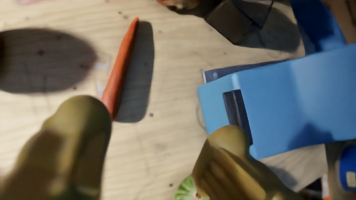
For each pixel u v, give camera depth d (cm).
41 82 26.0
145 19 33.0
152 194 29.5
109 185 27.5
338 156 90.8
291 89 24.7
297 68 24.4
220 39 38.1
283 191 6.6
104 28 30.3
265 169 7.8
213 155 8.5
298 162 41.7
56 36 27.5
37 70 26.0
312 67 23.3
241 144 8.2
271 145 24.4
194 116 33.8
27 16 26.2
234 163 7.4
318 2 67.5
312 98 23.6
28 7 26.4
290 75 24.8
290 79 24.8
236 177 7.1
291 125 24.5
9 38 25.0
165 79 32.8
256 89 24.8
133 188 28.7
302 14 73.7
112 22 30.9
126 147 29.2
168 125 32.0
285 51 44.7
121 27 31.3
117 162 28.4
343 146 93.4
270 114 24.6
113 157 28.3
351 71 20.8
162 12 34.3
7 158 23.1
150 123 31.0
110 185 27.6
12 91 24.4
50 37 27.2
